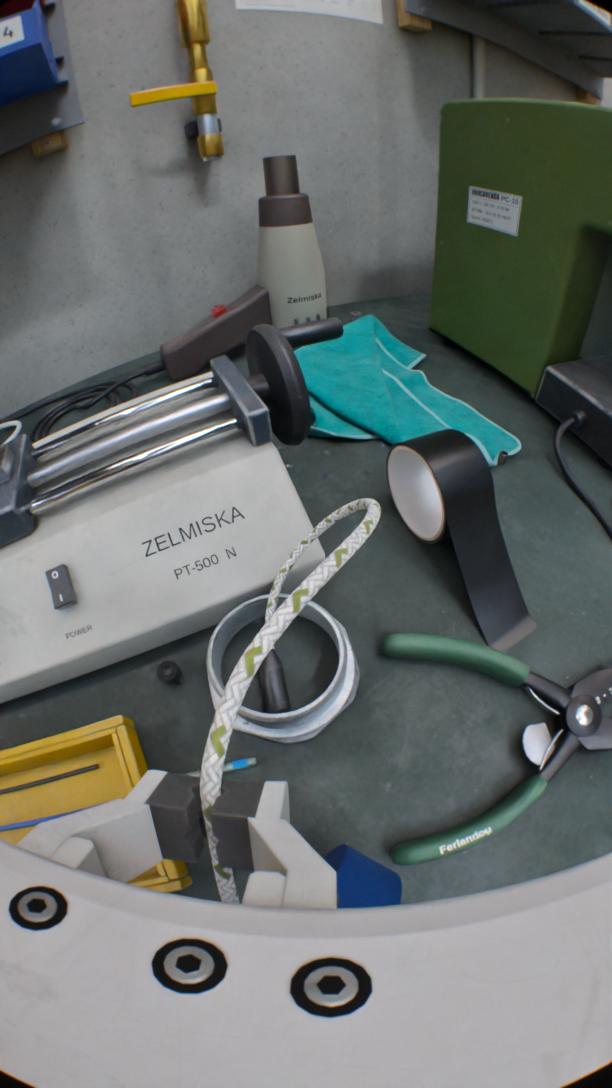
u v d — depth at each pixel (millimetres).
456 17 152
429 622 235
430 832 159
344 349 405
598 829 138
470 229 299
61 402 434
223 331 407
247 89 253
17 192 251
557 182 182
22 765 170
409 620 237
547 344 300
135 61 175
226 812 66
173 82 217
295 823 169
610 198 153
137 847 61
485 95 294
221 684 195
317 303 404
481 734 189
